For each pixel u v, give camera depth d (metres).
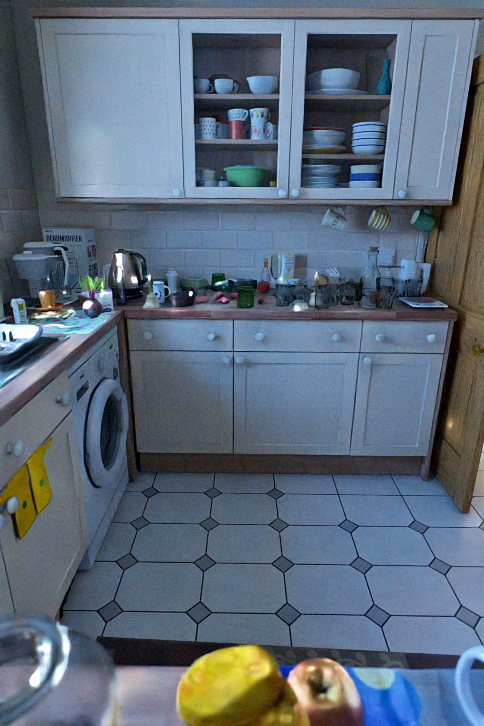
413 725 0.393
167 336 2.072
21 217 2.254
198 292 2.327
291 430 2.231
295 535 1.923
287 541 1.888
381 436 2.232
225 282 2.325
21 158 2.261
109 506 1.946
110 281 2.193
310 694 0.358
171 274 2.358
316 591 1.641
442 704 0.410
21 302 1.689
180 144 2.039
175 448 2.267
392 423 2.208
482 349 1.851
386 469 2.349
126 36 1.909
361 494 2.204
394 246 2.478
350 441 2.263
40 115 2.293
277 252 2.497
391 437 2.234
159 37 1.908
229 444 2.255
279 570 1.737
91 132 2.033
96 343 1.729
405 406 2.178
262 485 2.269
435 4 2.116
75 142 2.047
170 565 1.756
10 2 2.135
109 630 1.484
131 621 1.517
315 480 2.314
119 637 1.453
